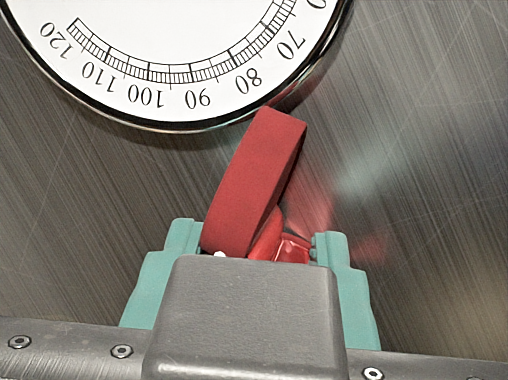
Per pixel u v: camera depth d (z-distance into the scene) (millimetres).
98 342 139
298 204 243
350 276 196
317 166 236
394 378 136
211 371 101
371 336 170
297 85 212
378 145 227
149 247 267
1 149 268
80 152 259
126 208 263
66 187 266
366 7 212
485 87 212
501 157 218
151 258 197
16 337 139
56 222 274
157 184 255
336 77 222
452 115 217
